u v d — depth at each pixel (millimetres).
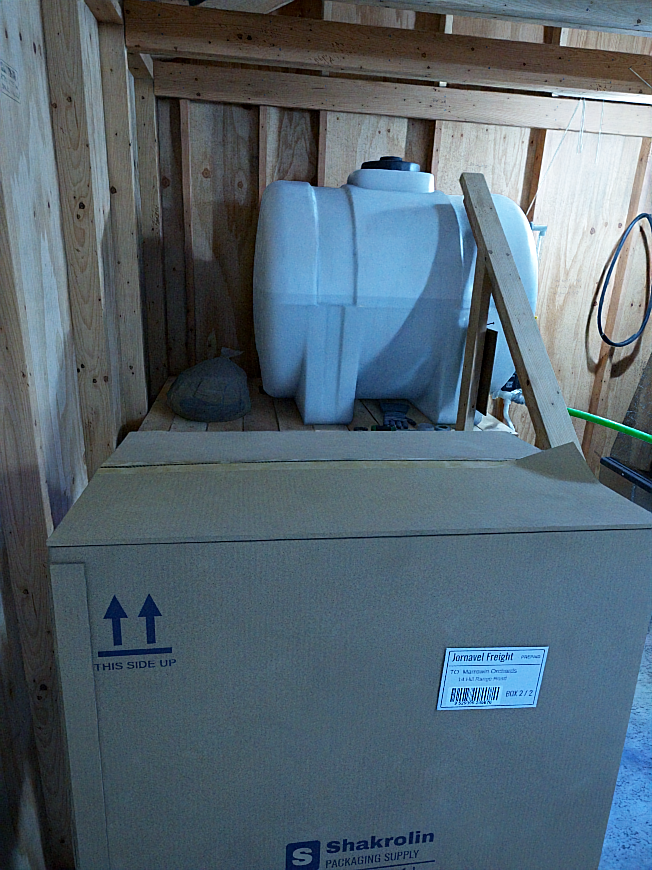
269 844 799
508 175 3062
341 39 2049
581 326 3403
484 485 874
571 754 838
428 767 804
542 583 751
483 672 771
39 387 1378
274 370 2242
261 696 732
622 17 1589
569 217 3182
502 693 785
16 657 1236
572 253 3251
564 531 737
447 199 2274
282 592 698
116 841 760
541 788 847
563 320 3375
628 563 764
